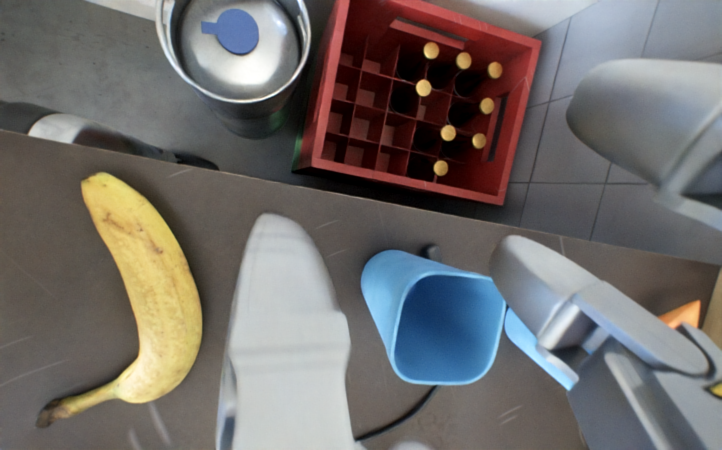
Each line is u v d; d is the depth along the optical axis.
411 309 0.272
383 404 0.299
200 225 0.247
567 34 0.629
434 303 0.256
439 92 0.788
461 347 0.217
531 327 0.109
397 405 0.302
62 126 0.412
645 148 0.075
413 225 0.282
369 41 0.762
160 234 0.220
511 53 0.696
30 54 0.965
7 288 0.228
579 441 0.353
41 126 0.401
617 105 0.079
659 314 0.352
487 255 0.301
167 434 0.263
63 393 0.244
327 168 0.609
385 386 0.297
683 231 0.410
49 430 0.245
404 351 0.215
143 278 0.211
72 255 0.233
